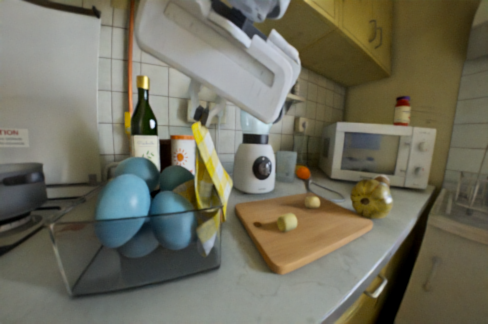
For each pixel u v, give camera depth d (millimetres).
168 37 139
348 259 209
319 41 598
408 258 717
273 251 209
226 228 284
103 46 438
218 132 615
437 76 589
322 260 209
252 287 168
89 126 406
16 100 311
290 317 135
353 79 919
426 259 353
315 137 984
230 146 710
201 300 149
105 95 465
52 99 351
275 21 515
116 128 495
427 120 645
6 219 235
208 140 206
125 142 515
